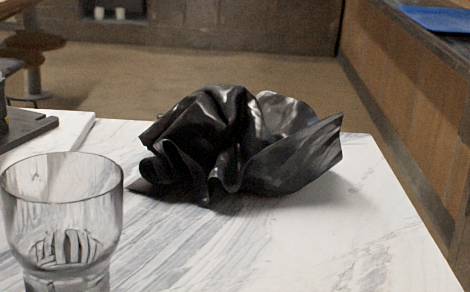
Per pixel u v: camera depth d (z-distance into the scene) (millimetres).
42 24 4845
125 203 607
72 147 701
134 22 4837
